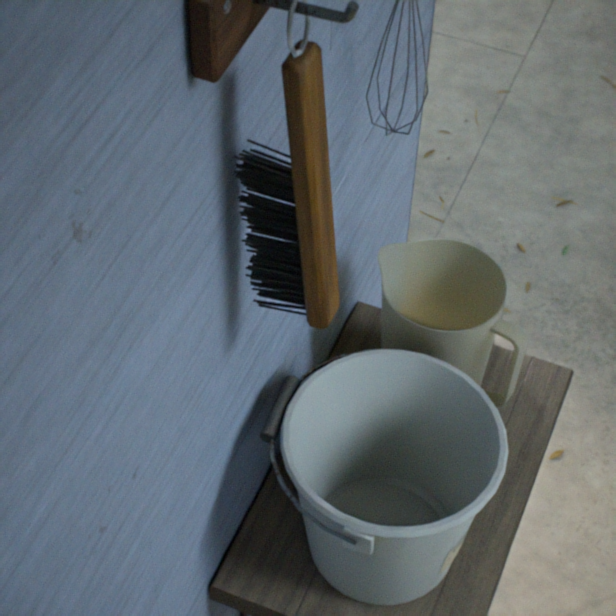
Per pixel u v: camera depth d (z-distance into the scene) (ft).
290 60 3.147
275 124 3.788
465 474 4.655
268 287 3.760
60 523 3.181
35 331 2.720
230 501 4.643
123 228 2.985
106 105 2.706
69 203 2.683
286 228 3.598
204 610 4.773
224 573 4.712
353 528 4.114
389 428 4.783
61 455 3.055
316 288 3.669
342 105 4.414
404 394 4.661
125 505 3.587
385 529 4.097
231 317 3.963
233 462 4.506
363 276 5.561
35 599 3.185
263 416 4.697
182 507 4.105
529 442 5.106
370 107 4.769
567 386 5.293
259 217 3.580
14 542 2.967
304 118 3.237
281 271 3.736
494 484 4.213
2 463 2.771
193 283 3.549
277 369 4.676
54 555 3.211
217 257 3.672
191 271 3.505
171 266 3.353
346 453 4.823
